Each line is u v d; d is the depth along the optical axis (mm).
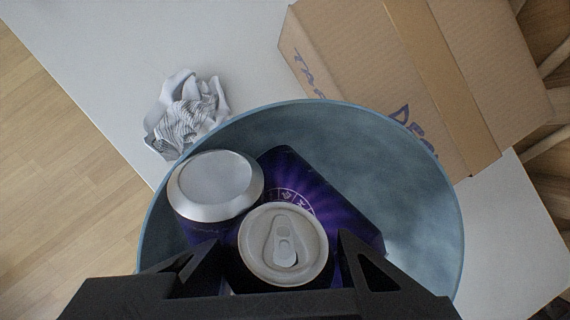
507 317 510
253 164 157
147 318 66
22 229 1080
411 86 287
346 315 62
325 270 112
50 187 1071
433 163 181
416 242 232
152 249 182
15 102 1014
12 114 1019
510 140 310
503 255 489
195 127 353
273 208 130
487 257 486
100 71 369
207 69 385
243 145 220
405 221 239
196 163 155
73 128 1051
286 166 188
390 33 276
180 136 359
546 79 413
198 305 68
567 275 513
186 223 137
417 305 85
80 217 1100
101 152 1075
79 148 1063
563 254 505
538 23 391
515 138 310
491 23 287
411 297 87
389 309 85
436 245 214
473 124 300
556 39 385
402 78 284
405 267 239
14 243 1084
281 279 103
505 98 302
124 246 1138
